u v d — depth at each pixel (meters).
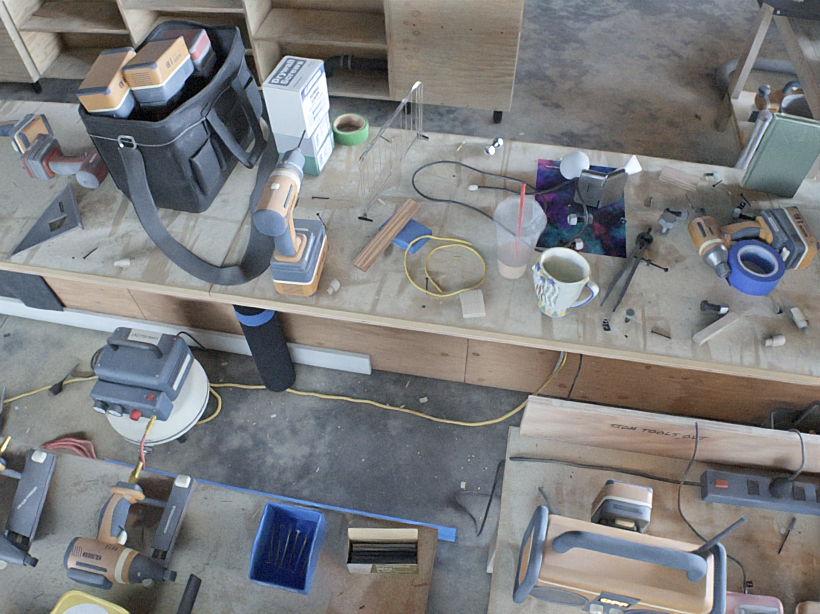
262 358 2.030
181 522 1.162
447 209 1.408
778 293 1.244
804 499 1.092
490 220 1.384
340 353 2.174
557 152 1.522
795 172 1.357
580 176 1.349
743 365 1.143
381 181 1.401
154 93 1.245
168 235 1.366
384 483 1.999
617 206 1.403
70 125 1.650
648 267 1.293
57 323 2.415
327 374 2.251
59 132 1.633
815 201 1.408
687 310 1.223
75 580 1.075
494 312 1.231
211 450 2.078
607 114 3.148
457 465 2.030
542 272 1.143
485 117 3.144
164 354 1.907
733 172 1.471
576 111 3.165
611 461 1.193
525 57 3.482
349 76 3.183
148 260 1.336
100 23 3.059
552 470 1.186
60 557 1.134
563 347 1.198
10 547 1.099
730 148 2.977
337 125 1.576
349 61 3.073
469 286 1.272
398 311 1.238
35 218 1.429
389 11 2.689
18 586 1.099
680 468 1.178
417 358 2.130
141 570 1.074
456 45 2.765
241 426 2.131
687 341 1.179
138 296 2.155
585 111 3.165
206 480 2.013
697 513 1.124
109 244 1.369
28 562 1.090
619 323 1.208
